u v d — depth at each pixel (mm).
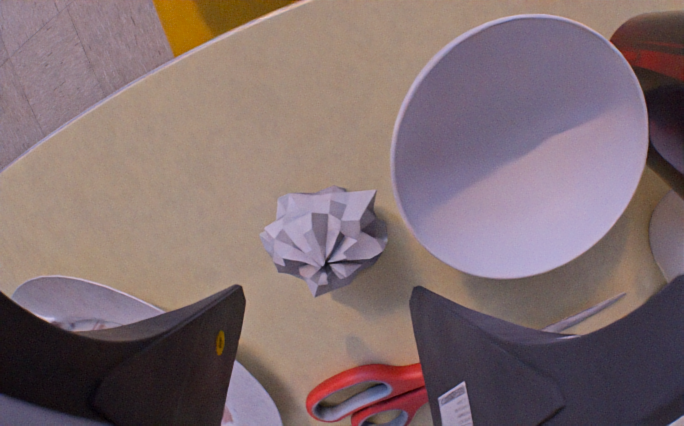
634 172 109
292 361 220
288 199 150
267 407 219
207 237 181
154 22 801
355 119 150
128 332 68
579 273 179
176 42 384
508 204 144
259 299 198
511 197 143
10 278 213
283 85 145
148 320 80
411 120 123
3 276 213
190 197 171
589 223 125
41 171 170
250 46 138
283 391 237
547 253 131
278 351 217
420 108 123
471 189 144
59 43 821
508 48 114
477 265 132
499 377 68
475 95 130
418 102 120
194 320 87
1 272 211
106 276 200
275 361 222
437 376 106
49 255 197
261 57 140
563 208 135
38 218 185
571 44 103
